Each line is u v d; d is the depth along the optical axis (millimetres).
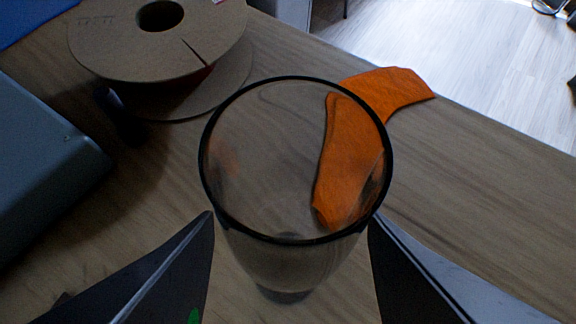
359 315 253
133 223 291
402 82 368
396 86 365
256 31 420
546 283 264
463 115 351
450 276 62
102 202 301
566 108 1480
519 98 1510
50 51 402
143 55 305
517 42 1701
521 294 260
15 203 239
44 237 284
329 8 1846
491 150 328
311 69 385
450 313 54
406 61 1633
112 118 291
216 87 368
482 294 56
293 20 1166
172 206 299
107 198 303
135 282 62
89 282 265
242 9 339
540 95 1519
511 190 306
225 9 339
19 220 250
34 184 245
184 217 293
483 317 51
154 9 354
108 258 275
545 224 289
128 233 286
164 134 339
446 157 324
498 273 268
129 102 357
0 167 250
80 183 283
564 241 282
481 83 1558
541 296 259
